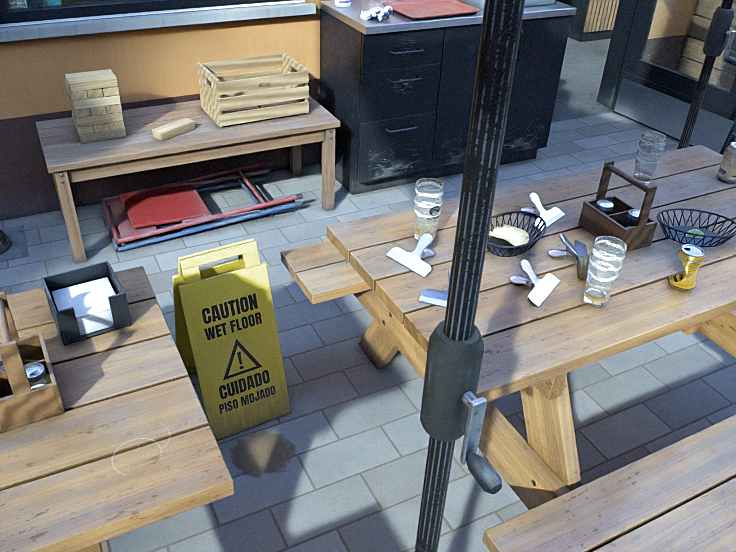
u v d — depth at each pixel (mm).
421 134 3566
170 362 1416
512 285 1697
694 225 1987
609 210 1881
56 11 2988
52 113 3155
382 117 3401
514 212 1915
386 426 2298
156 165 2972
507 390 1421
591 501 1544
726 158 2201
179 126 3028
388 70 3278
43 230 3241
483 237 772
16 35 2878
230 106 3087
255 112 3162
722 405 2441
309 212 3483
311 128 3196
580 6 6257
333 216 3460
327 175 3389
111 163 2876
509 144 3887
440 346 855
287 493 2058
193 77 3370
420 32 3249
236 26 3336
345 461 2168
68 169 2778
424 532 1077
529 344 1510
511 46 651
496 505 2051
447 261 1781
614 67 4798
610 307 1636
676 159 2374
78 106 2843
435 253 1805
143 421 1279
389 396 2417
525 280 1703
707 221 2011
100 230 3261
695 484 1593
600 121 4694
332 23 3385
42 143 2917
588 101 5022
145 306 1569
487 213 755
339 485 2090
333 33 3401
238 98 3086
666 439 2296
